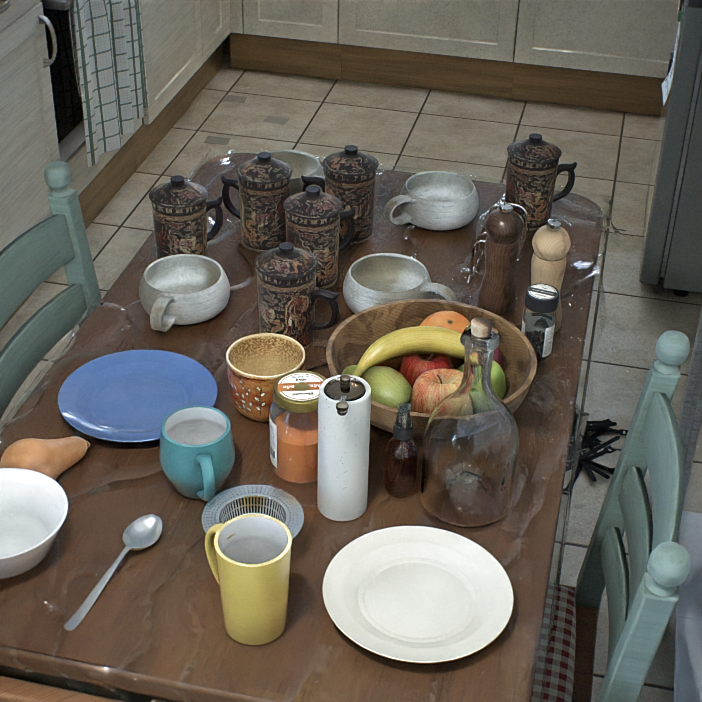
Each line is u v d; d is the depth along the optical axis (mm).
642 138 4190
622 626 1569
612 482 1707
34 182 3130
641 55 4192
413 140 4135
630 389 3026
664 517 1425
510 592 1383
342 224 2017
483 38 4282
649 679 2293
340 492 1473
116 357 1734
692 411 2175
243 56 4564
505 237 1798
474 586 1404
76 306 2006
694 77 3021
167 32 3875
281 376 1530
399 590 1399
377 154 4044
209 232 1979
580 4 4147
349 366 1670
